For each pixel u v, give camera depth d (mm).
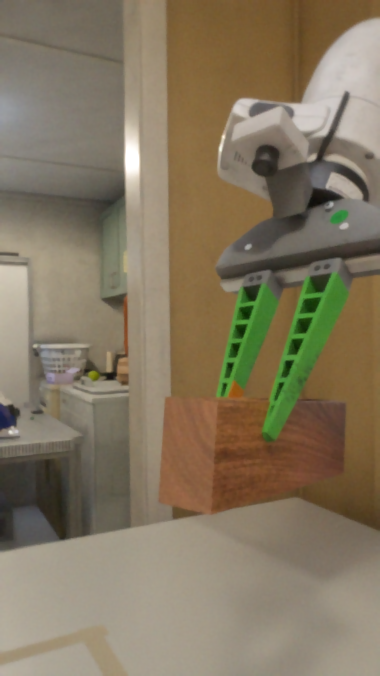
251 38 1308
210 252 1262
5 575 819
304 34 1339
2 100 2246
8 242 3633
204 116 1253
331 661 593
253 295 366
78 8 1627
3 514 2460
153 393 1186
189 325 1239
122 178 3362
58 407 3036
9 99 2237
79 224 3847
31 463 3014
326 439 356
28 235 3691
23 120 2454
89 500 2448
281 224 369
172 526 1022
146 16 1173
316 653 608
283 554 885
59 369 3329
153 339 1185
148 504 1183
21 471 3681
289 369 304
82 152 2884
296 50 1351
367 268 321
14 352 3015
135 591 762
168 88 1212
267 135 319
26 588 775
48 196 3738
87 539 961
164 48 1189
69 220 3815
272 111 317
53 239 3766
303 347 298
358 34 428
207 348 1260
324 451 354
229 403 255
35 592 762
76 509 2122
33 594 757
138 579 799
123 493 2453
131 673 576
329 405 360
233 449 258
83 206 3859
